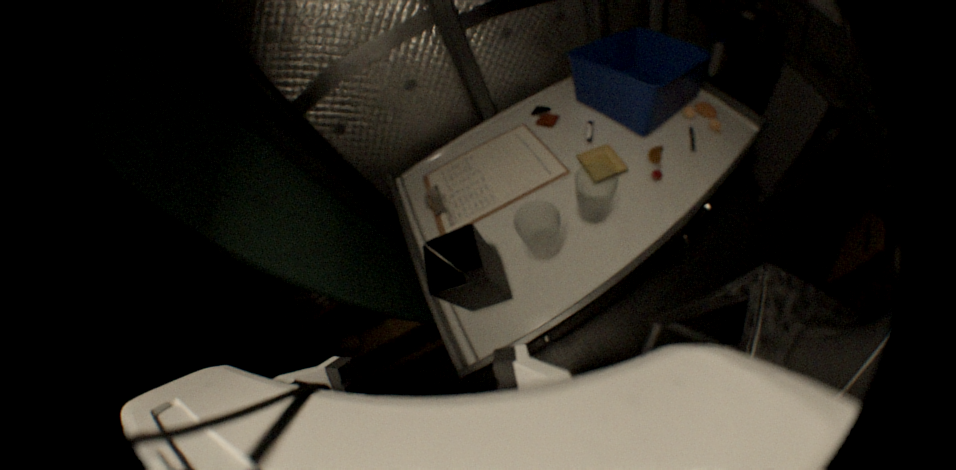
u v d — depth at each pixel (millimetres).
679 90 386
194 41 133
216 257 467
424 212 562
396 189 615
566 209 444
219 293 546
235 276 555
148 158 91
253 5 194
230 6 157
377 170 678
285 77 357
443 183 584
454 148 646
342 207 614
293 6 254
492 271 320
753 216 890
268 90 310
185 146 163
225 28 170
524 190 493
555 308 364
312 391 51
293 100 407
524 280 405
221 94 254
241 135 306
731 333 712
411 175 651
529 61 622
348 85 459
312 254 397
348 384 88
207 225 186
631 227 383
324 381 82
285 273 305
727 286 368
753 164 878
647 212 384
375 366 1085
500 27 508
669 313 691
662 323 763
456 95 619
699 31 646
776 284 218
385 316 820
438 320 387
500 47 555
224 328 537
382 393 1150
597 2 471
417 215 567
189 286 434
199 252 181
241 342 467
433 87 571
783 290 205
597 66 419
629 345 912
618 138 485
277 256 305
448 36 440
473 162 586
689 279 934
